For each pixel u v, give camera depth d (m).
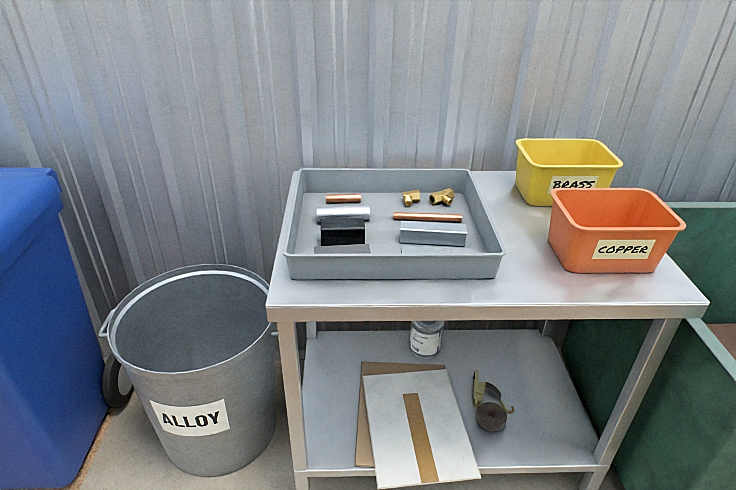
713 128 1.535
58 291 1.398
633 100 1.476
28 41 1.336
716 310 1.803
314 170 1.345
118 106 1.442
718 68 1.430
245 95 1.435
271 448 1.651
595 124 1.489
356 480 1.565
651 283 1.078
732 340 1.760
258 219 1.667
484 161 1.574
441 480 1.337
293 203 1.193
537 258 1.147
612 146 1.558
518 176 1.405
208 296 1.657
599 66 1.405
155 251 1.726
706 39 1.388
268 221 1.672
